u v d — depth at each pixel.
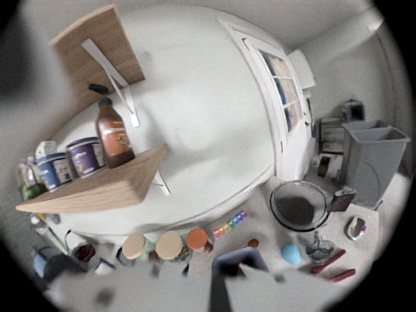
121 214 0.233
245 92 0.376
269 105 0.404
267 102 0.394
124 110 0.252
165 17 0.267
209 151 0.328
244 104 0.372
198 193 0.318
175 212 0.294
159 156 0.149
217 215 0.321
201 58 0.320
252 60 0.387
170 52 0.287
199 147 0.318
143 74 0.241
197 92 0.316
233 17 0.403
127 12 0.193
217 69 0.339
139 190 0.053
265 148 0.414
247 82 0.383
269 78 0.446
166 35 0.277
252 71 0.383
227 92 0.349
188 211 0.308
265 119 0.414
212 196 0.334
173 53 0.290
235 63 0.367
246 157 0.376
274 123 0.416
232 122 0.354
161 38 0.273
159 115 0.284
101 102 0.117
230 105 0.352
